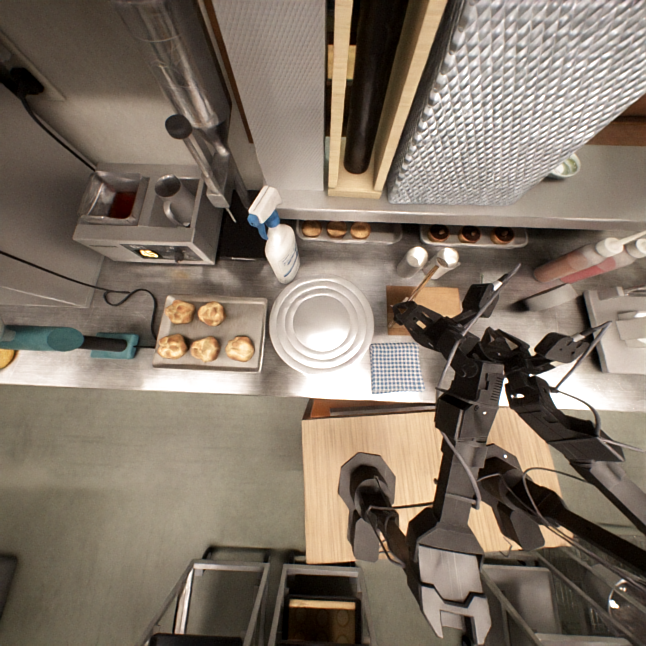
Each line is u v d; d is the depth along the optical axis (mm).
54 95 438
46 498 1204
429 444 664
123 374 526
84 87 427
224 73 397
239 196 560
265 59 267
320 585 1114
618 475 287
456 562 257
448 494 255
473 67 245
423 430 673
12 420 1296
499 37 223
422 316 332
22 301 557
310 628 886
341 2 217
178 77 300
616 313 537
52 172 478
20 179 429
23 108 429
